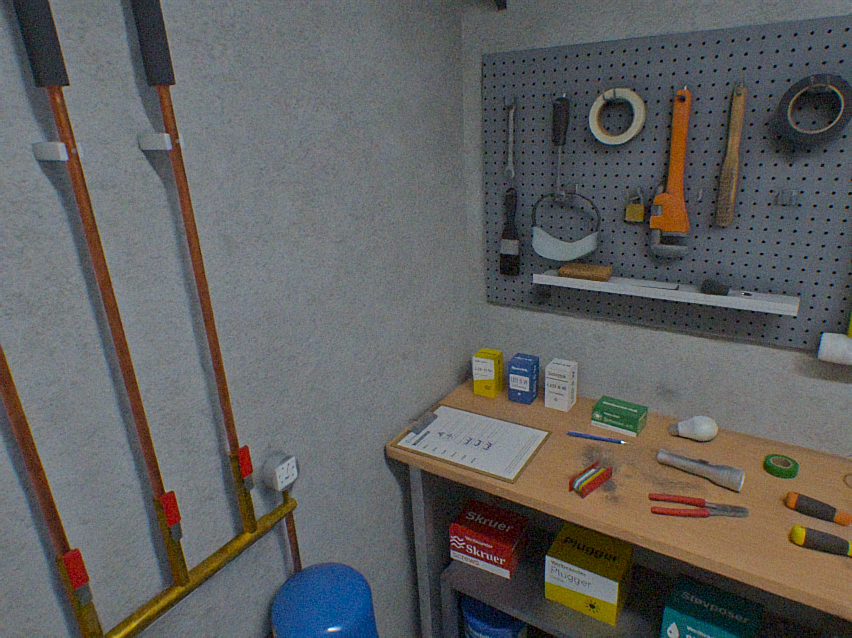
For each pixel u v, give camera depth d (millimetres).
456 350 1649
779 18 1069
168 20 812
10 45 664
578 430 1399
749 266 1211
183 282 896
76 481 806
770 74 1086
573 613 1363
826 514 1055
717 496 1146
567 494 1177
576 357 1530
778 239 1166
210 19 865
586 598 1342
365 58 1154
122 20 761
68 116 665
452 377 1654
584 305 1447
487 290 1593
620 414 1362
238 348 1004
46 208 721
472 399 1574
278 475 1027
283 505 1069
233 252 964
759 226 1177
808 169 1101
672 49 1162
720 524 1072
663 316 1345
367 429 1354
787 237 1156
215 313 953
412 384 1485
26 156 695
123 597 894
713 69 1134
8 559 748
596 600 1328
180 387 920
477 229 1573
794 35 1048
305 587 1095
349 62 1118
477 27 1393
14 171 687
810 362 1224
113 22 753
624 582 1339
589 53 1251
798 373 1243
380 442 1406
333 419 1246
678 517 1096
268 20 950
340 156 1138
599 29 1245
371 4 1144
